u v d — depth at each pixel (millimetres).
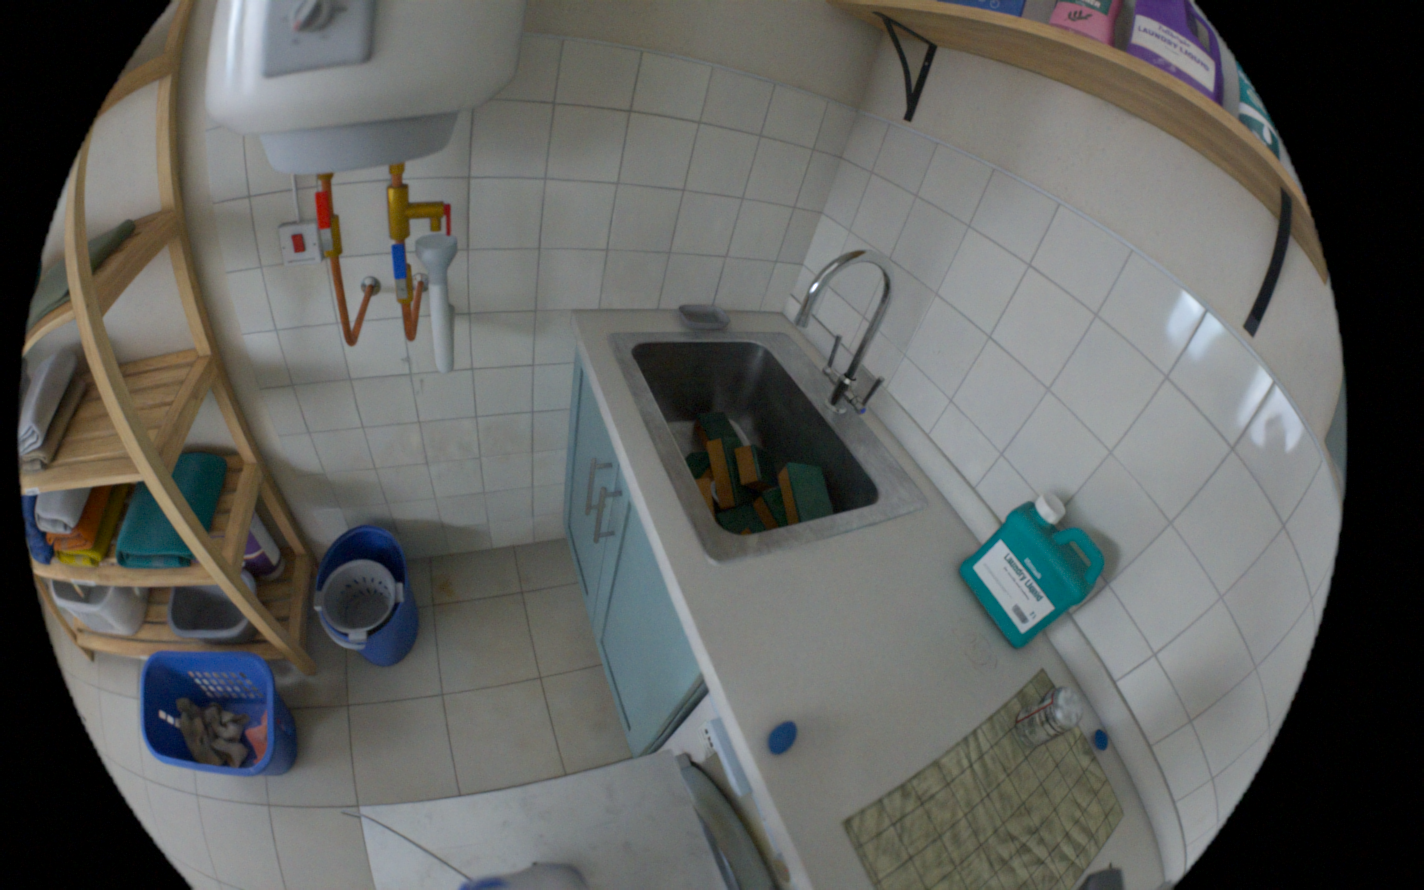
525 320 1066
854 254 743
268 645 980
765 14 759
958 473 853
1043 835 395
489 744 1118
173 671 744
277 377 880
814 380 1089
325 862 703
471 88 425
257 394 889
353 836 796
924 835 409
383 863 383
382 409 1064
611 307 1130
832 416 996
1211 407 408
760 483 1048
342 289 628
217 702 870
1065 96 527
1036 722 490
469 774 1039
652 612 827
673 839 511
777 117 927
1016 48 492
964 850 391
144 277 567
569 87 751
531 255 964
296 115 317
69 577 450
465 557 1539
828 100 928
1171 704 424
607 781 556
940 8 508
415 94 373
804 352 1185
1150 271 474
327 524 1226
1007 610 646
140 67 198
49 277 254
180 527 590
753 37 791
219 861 495
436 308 711
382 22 291
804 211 1127
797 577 673
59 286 254
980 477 819
